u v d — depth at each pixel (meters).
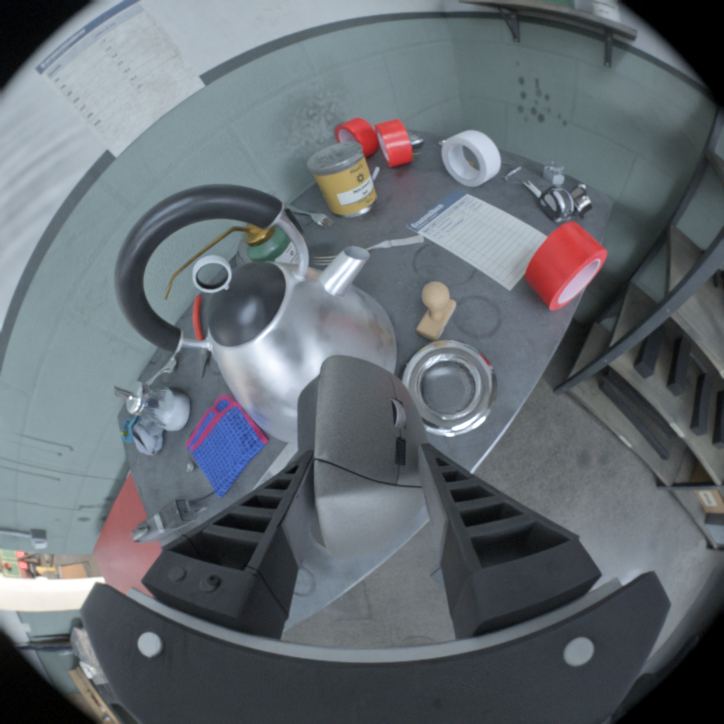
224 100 0.302
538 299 0.306
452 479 0.082
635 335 0.474
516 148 0.694
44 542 0.319
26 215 0.151
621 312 0.657
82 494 0.491
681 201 0.260
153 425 0.395
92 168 0.215
